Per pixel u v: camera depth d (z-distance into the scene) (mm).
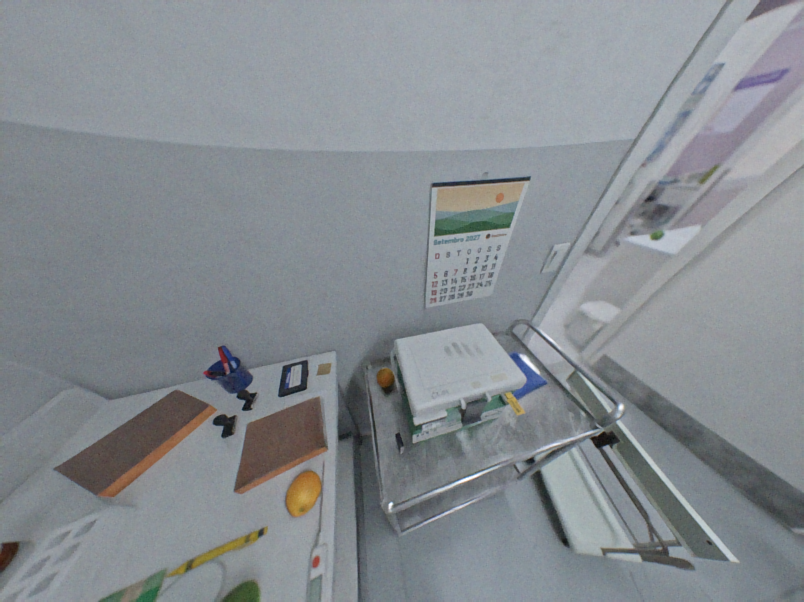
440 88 431
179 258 487
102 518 432
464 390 481
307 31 352
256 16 335
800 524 1126
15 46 321
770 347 1049
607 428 927
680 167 4507
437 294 773
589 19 445
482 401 471
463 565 984
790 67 3653
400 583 949
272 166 430
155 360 631
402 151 474
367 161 467
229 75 357
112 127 364
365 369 779
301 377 677
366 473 1219
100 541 425
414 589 939
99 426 599
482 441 613
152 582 396
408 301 762
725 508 1184
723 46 541
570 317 2282
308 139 420
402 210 553
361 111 417
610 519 1025
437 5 374
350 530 927
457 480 544
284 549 419
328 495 472
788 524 1151
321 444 514
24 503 499
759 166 3126
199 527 447
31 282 461
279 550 418
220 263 514
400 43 383
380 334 831
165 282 510
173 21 325
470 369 523
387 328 820
